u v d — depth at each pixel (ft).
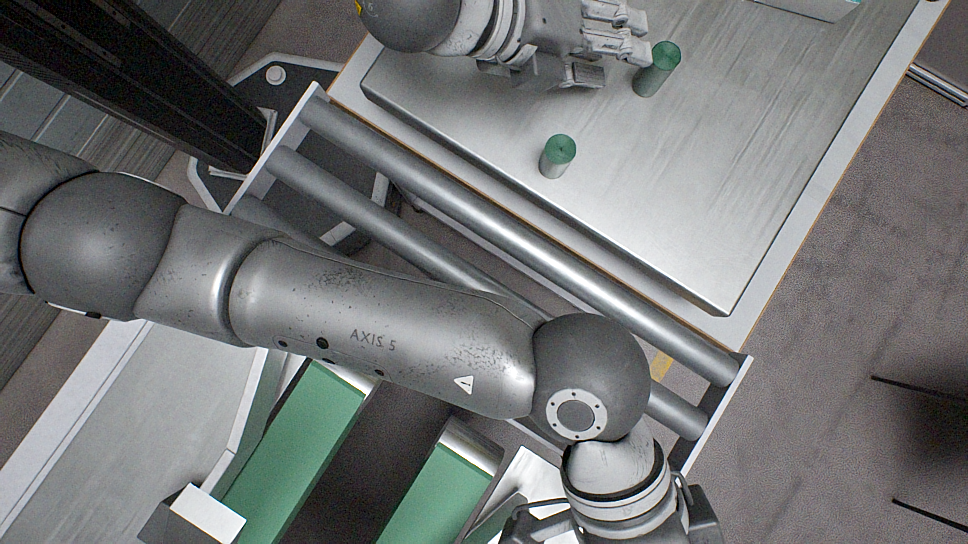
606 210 1.709
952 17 4.027
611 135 1.730
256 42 4.587
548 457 4.337
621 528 0.826
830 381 4.428
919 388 3.986
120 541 1.618
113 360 1.669
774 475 4.356
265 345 0.934
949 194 4.578
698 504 0.909
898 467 4.379
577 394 0.741
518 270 4.027
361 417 4.338
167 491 1.632
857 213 4.551
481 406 0.810
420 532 1.623
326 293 0.862
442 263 1.693
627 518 0.812
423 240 1.711
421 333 0.813
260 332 0.897
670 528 0.813
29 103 3.175
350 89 2.065
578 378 0.744
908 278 4.512
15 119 3.157
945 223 4.557
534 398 0.787
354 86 2.067
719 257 1.703
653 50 1.540
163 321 0.926
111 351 1.671
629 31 1.354
